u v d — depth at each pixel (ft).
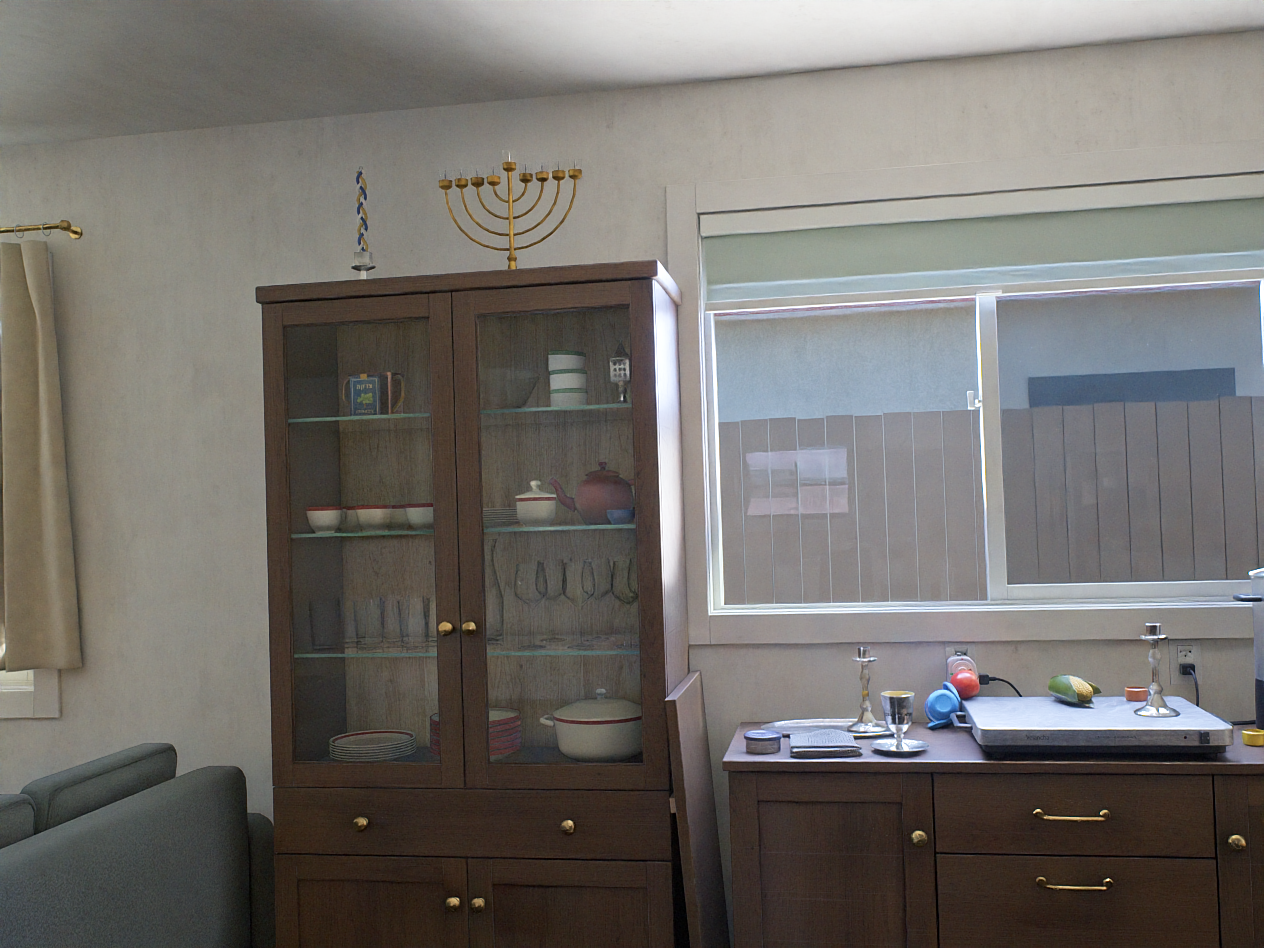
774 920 8.265
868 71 9.745
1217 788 7.766
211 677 10.629
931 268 9.664
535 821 8.707
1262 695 8.415
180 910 8.730
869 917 8.155
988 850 8.004
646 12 8.551
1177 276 9.318
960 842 8.037
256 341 10.624
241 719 10.571
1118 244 9.419
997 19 8.873
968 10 8.694
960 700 9.513
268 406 9.138
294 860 9.023
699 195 9.910
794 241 9.860
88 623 10.849
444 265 10.336
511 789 8.756
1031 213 9.528
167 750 9.671
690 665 9.892
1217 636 9.145
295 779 9.036
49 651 10.757
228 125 10.700
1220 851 7.755
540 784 8.707
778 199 9.797
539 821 8.702
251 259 10.649
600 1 8.342
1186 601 9.377
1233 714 9.162
